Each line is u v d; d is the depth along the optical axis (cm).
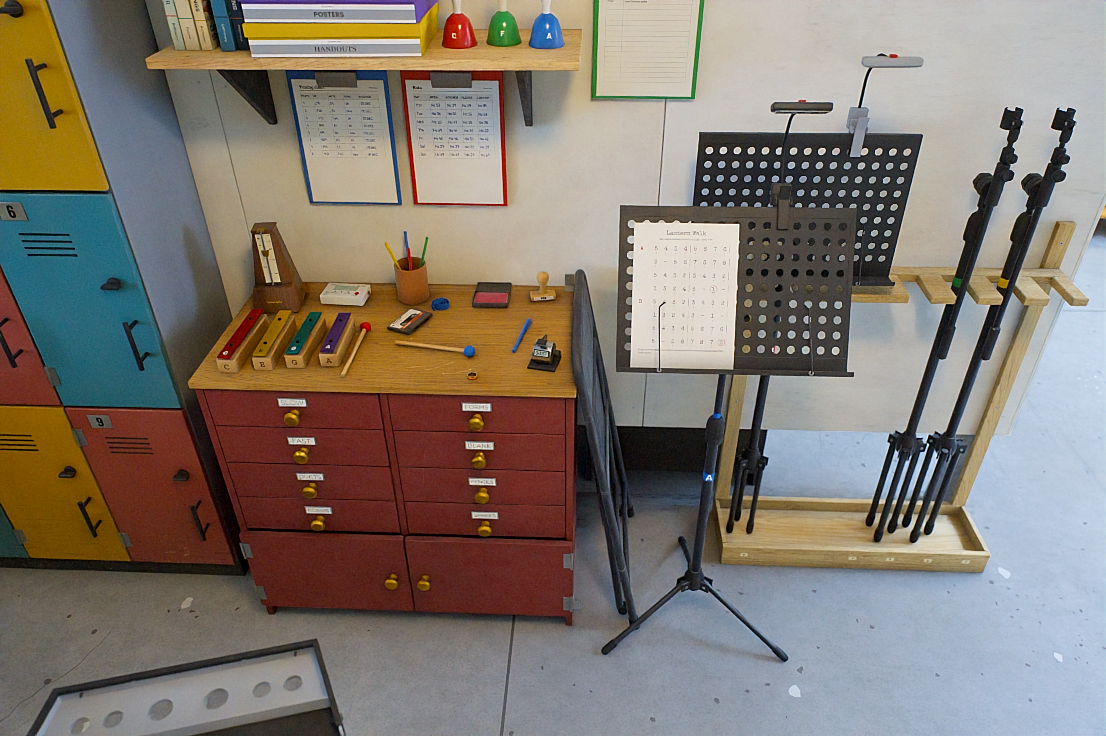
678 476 264.8
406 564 202.9
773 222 159.8
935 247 196.7
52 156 157.6
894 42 170.4
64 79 148.8
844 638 212.3
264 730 115.2
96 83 156.9
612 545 201.2
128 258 169.9
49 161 158.2
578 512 251.5
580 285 191.5
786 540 236.2
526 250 202.9
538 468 184.3
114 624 218.2
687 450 254.1
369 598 211.2
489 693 199.9
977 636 212.4
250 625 217.5
